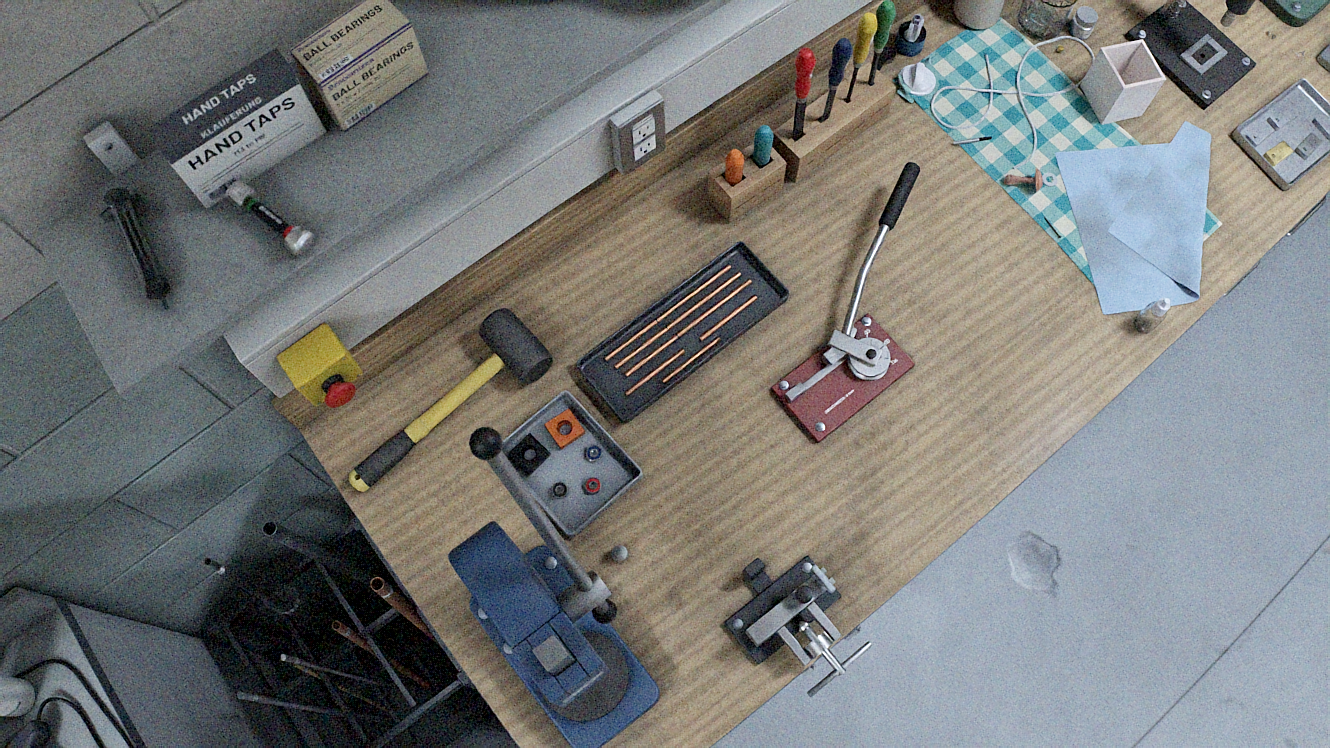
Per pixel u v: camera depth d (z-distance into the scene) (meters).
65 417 1.070
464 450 1.402
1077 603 2.209
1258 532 2.262
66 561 1.289
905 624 2.196
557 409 1.419
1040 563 2.242
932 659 2.168
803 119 1.471
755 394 1.432
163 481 1.310
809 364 1.435
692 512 1.373
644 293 1.486
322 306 1.170
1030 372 1.445
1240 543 2.254
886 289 1.490
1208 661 2.158
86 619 1.372
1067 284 1.495
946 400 1.430
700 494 1.381
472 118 0.864
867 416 1.421
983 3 1.593
